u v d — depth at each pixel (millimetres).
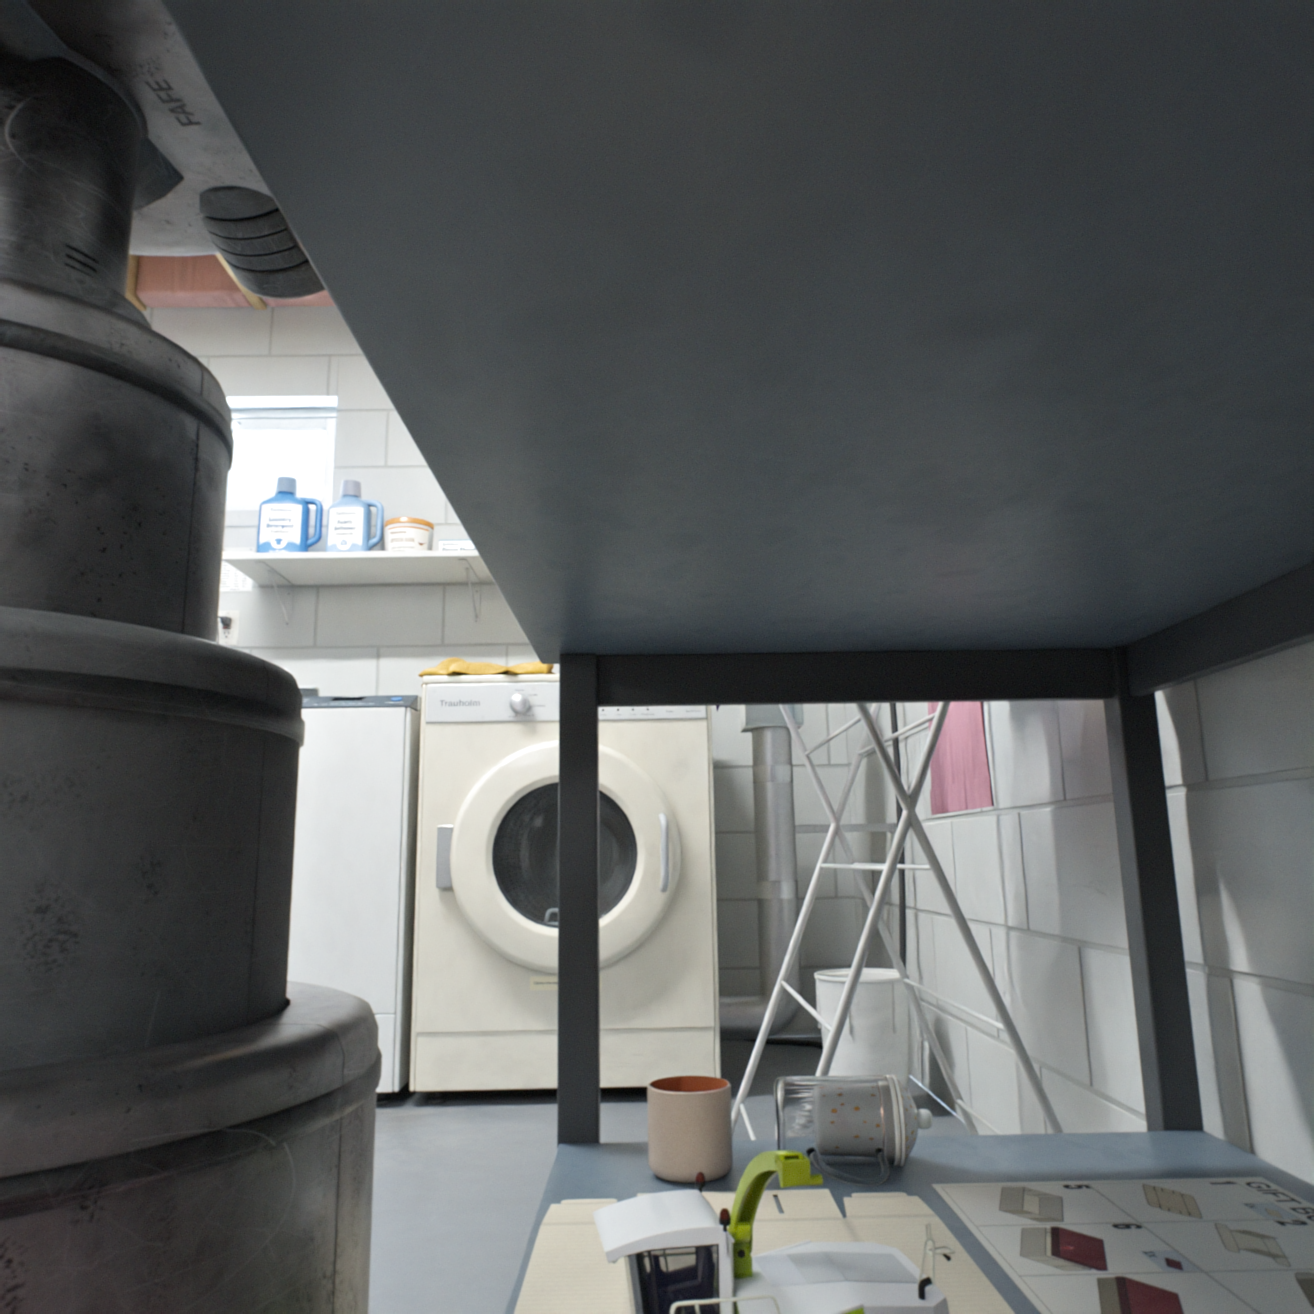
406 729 2451
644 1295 480
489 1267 1388
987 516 736
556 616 1019
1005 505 713
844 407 552
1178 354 499
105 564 438
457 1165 1854
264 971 453
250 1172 370
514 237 396
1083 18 296
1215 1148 1039
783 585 916
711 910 2382
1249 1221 834
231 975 427
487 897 2334
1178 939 1149
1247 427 587
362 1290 449
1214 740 1141
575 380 516
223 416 518
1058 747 1578
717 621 1053
